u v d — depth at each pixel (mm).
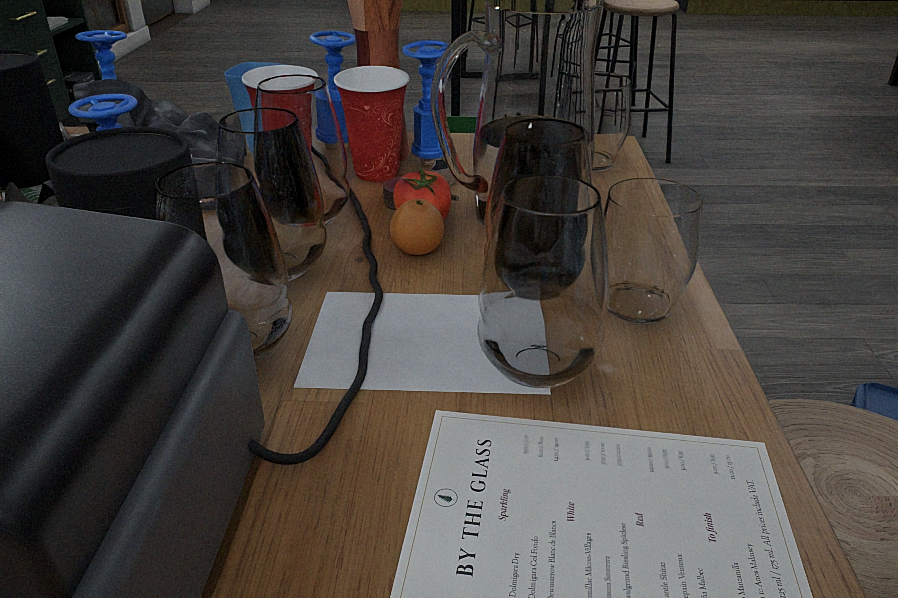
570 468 439
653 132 3734
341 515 409
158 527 297
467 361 530
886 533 736
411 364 526
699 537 396
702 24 5929
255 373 425
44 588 242
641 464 442
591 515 408
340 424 473
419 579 373
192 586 336
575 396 497
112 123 613
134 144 565
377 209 748
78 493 255
